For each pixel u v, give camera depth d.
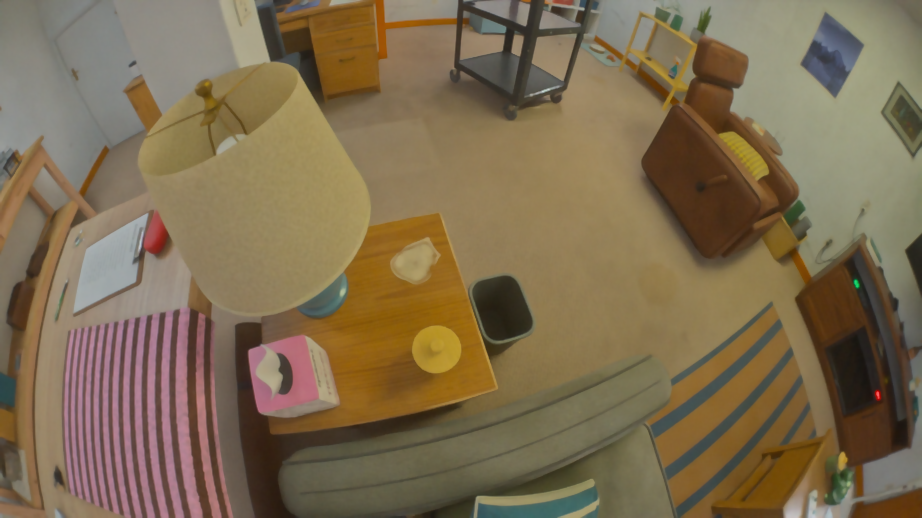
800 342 1.155
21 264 0.723
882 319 0.610
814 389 0.957
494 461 0.463
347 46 1.736
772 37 1.158
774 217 1.179
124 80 1.506
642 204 1.667
